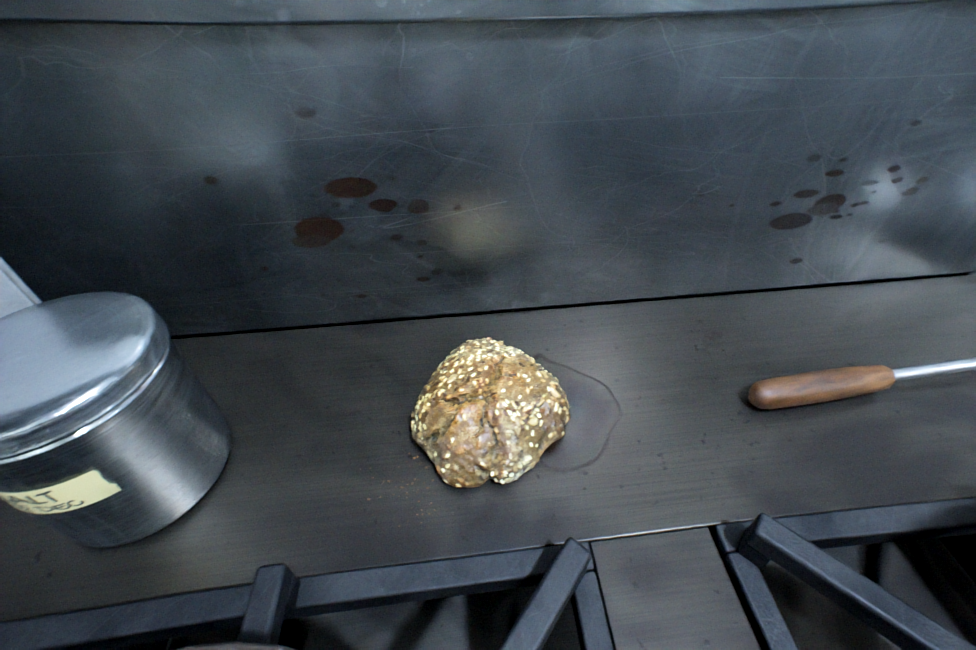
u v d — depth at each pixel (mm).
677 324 415
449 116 306
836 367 377
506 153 327
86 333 240
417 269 384
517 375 324
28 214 317
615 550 272
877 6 294
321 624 487
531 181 344
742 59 304
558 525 283
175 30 258
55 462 219
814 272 441
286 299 388
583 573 241
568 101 308
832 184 377
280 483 303
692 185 362
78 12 243
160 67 269
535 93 302
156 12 246
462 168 331
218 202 326
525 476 307
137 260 348
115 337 238
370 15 257
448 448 297
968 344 396
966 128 359
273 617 219
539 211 361
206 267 359
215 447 297
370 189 332
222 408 347
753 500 294
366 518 286
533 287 412
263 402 351
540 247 384
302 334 405
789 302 437
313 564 266
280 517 286
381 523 284
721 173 358
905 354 388
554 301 426
